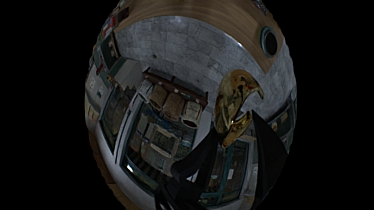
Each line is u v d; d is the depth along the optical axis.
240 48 0.656
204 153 0.063
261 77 0.703
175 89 1.384
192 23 0.672
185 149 11.233
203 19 0.148
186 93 1.381
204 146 0.066
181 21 0.674
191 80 1.477
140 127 10.514
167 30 0.808
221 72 1.089
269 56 0.084
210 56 0.968
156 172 2.175
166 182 0.056
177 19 0.655
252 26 0.083
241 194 0.796
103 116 1.007
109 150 0.616
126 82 1.188
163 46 1.051
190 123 1.515
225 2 0.076
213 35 0.714
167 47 1.054
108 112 3.381
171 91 1.506
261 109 1.127
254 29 0.084
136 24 0.652
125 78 1.115
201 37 0.796
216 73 1.145
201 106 1.475
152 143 9.926
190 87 1.639
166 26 0.755
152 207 0.438
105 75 0.963
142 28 0.754
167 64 1.351
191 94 1.365
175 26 0.745
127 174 0.685
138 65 1.472
